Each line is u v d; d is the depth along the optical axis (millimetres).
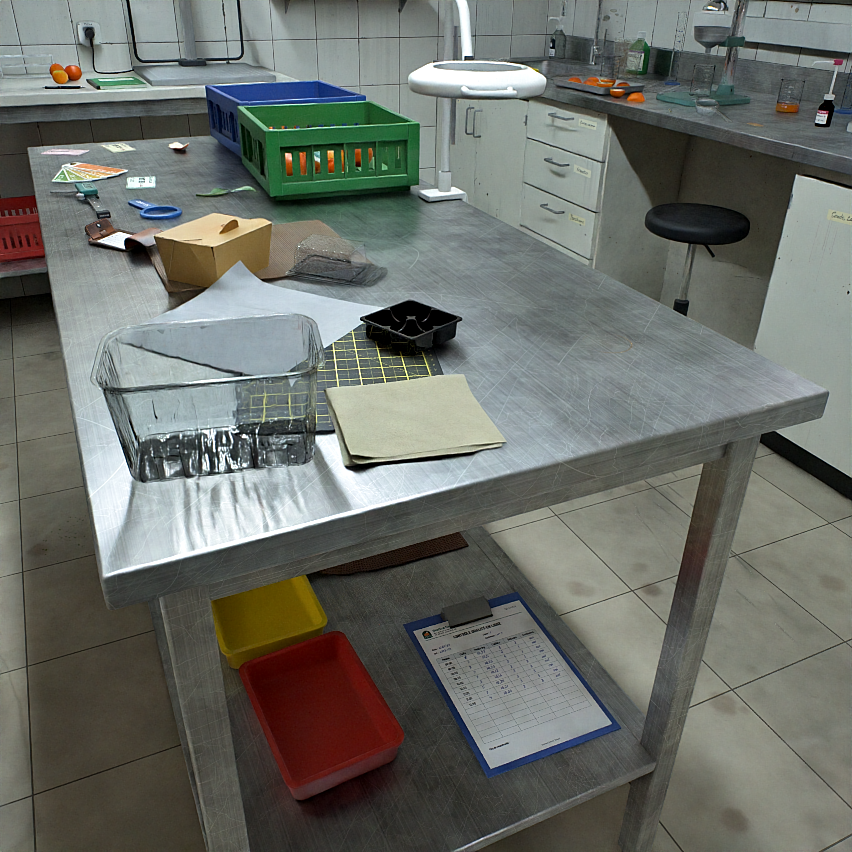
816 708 1612
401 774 1151
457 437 757
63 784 1440
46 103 2687
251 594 1466
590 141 2886
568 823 1388
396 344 920
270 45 3469
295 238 1299
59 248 1248
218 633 1318
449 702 1260
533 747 1188
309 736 1199
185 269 1096
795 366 2255
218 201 1505
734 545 2065
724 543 983
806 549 2055
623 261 3095
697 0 3162
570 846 1352
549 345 955
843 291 2067
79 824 1373
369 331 945
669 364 914
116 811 1395
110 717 1568
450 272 1176
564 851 1344
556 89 2965
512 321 1017
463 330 990
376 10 3587
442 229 1367
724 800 1431
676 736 1163
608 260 3061
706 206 2689
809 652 1744
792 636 1786
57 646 1728
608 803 1422
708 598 1026
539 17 3925
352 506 666
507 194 3479
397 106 3831
